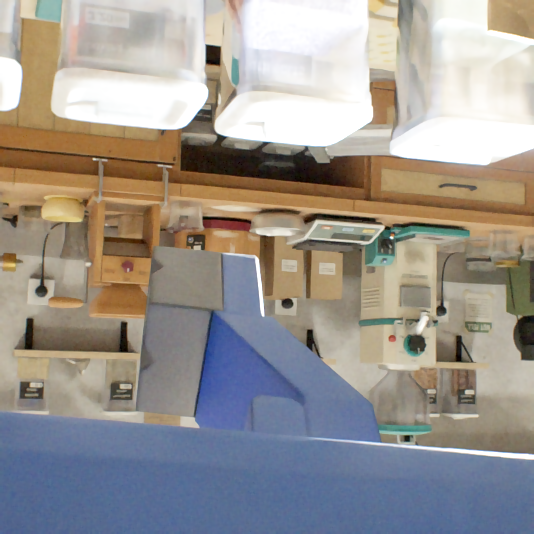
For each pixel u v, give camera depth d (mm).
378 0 1084
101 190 2362
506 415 3537
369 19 1129
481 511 74
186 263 116
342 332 3335
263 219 2578
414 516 72
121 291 2442
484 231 2922
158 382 114
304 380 97
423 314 2844
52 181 2342
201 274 115
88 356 2873
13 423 73
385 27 1155
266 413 91
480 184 2808
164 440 75
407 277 2929
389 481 75
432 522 72
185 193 2458
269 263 2993
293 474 73
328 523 69
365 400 96
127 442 74
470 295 3527
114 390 2906
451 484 76
